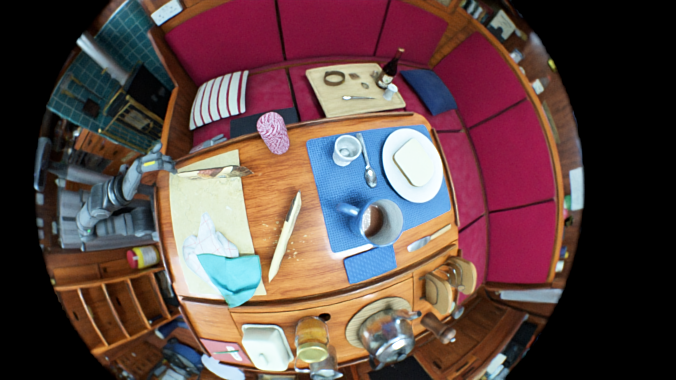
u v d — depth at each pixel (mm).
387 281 285
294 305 278
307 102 696
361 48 683
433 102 617
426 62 735
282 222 326
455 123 698
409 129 339
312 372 182
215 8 291
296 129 358
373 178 335
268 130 251
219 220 322
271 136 258
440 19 331
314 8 414
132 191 166
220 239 305
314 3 386
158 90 476
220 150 352
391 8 377
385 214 291
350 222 290
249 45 561
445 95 599
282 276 307
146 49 319
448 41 514
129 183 153
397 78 733
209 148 338
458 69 550
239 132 647
